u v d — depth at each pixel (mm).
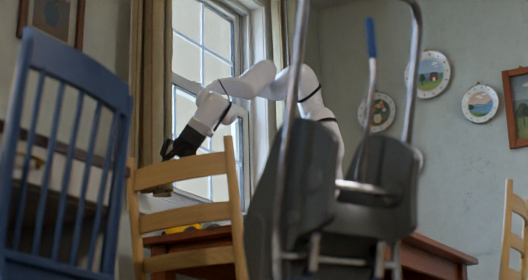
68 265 1770
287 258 1715
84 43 3070
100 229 2143
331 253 1800
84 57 1842
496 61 4281
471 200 4173
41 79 1715
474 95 4283
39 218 1717
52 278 1729
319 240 1740
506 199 3092
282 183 1719
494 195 4123
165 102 3177
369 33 1826
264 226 1818
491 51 4306
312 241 1730
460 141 4274
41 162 1871
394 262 1882
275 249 1700
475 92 4283
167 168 2618
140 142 3124
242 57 4255
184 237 2893
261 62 3072
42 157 1922
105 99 1903
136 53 3180
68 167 1800
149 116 3124
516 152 4120
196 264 2536
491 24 4340
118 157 1973
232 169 2514
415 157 1823
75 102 2976
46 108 2842
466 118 4261
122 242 3065
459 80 4354
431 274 3269
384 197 1861
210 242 2909
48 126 2836
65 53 1788
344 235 1764
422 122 4397
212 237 2886
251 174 4052
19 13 2786
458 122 4303
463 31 4406
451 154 4281
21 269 1644
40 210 1721
